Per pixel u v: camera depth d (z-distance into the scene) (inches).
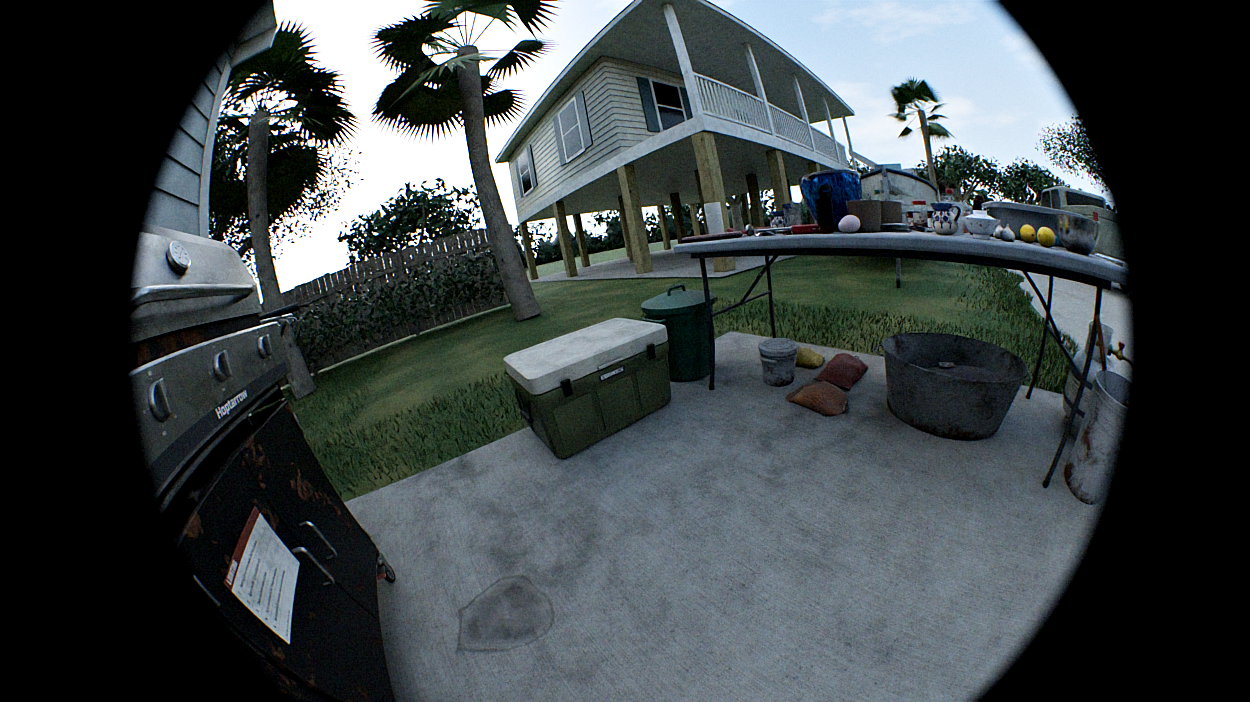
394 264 195.58
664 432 52.11
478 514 38.06
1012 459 19.68
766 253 44.13
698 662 16.75
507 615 22.80
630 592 25.20
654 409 58.39
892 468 30.52
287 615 5.53
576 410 47.98
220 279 9.81
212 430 6.14
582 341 55.96
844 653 13.02
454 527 35.44
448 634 19.48
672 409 58.76
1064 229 9.02
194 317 6.36
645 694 14.43
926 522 21.01
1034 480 14.34
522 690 14.64
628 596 24.75
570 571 28.46
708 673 15.51
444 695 12.35
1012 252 15.01
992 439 24.89
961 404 27.28
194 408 4.90
